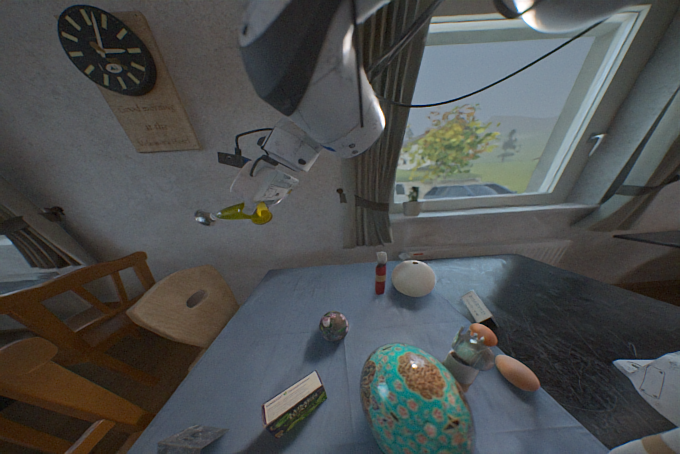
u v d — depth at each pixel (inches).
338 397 10.32
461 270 24.56
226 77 24.10
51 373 12.23
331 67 5.06
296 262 40.78
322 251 39.51
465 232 38.53
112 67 21.81
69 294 39.37
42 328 20.73
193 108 25.66
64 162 28.48
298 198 33.11
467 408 6.09
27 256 33.05
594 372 10.79
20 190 30.36
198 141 27.47
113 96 24.03
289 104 5.91
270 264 40.76
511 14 4.85
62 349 25.37
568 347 12.48
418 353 7.58
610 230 35.52
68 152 27.80
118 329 28.75
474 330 13.22
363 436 8.62
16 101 24.46
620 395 9.59
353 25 4.30
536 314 15.71
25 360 11.47
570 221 38.21
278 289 22.63
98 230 34.71
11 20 20.78
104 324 30.18
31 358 11.69
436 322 15.50
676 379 8.71
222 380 11.72
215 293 26.76
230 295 29.65
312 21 4.07
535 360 11.73
